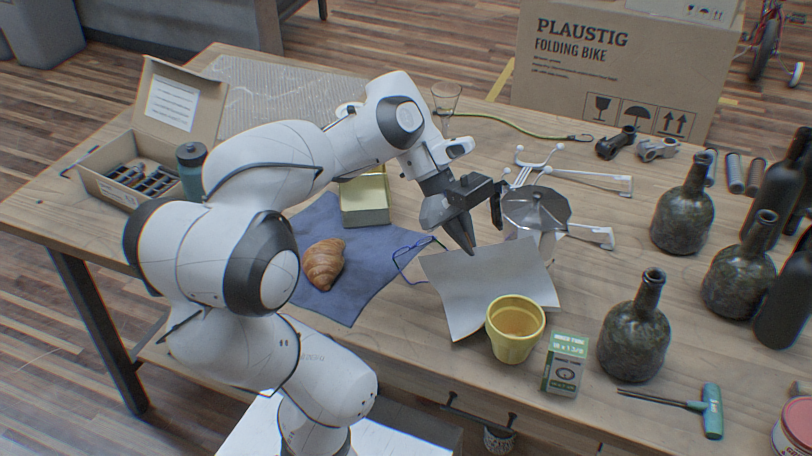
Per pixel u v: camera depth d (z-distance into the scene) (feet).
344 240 4.880
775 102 11.334
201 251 2.442
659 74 9.655
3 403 7.191
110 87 11.912
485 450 5.905
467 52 12.706
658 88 9.790
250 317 2.754
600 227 4.746
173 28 12.179
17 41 12.112
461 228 3.892
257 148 2.603
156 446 6.804
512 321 4.154
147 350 6.739
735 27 8.958
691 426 3.755
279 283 2.455
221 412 7.083
